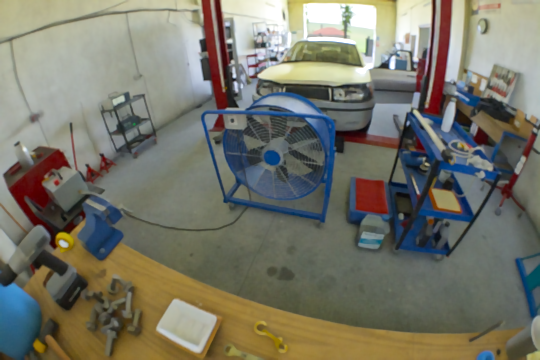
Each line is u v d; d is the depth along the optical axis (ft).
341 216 5.803
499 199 5.333
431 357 0.886
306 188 5.467
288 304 3.954
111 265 1.713
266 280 4.449
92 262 1.723
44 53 4.833
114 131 9.456
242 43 20.611
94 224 1.779
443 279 3.733
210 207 6.507
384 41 30.052
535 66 3.218
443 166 2.841
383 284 4.011
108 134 9.420
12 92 4.018
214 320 1.205
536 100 3.663
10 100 4.032
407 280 3.960
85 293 1.347
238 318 1.354
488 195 2.652
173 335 1.131
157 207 6.651
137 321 1.246
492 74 6.447
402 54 22.775
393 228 5.227
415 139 8.405
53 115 6.231
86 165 8.012
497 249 3.842
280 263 4.782
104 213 1.796
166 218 6.210
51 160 2.968
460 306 3.078
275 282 4.393
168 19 10.903
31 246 0.990
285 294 4.143
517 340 0.556
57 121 6.498
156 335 1.216
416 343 1.007
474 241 4.301
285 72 8.719
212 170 8.213
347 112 7.756
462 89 8.610
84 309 1.291
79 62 6.683
